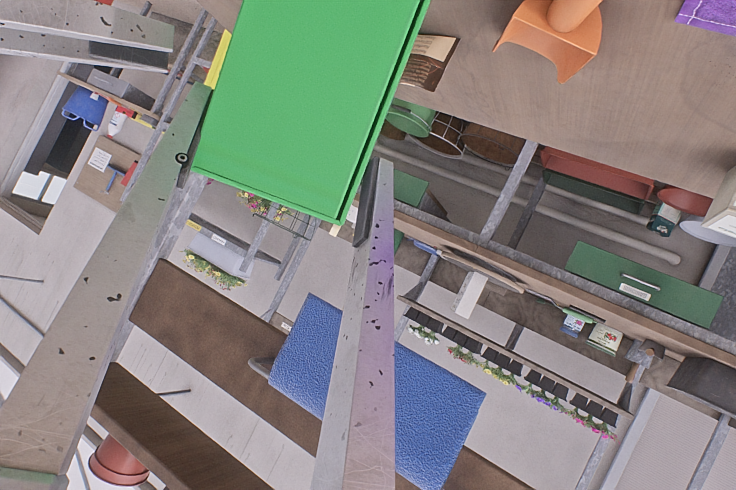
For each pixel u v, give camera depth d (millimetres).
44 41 204
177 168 128
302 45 134
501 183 2678
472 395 524
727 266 2184
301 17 132
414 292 2477
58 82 4573
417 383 548
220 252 2795
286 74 135
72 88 4935
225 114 136
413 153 2908
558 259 2492
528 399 2413
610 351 2045
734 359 1417
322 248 3005
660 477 2121
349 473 113
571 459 2294
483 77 542
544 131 605
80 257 3763
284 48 134
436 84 484
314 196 143
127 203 118
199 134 137
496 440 2428
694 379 1493
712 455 1945
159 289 809
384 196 156
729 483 2031
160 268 817
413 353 556
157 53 220
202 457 679
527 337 2472
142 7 4047
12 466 87
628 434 2179
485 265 1908
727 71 353
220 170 140
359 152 141
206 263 2824
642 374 2120
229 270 2731
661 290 1549
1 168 4474
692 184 554
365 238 149
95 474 679
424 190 1912
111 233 113
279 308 3031
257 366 641
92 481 3416
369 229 150
